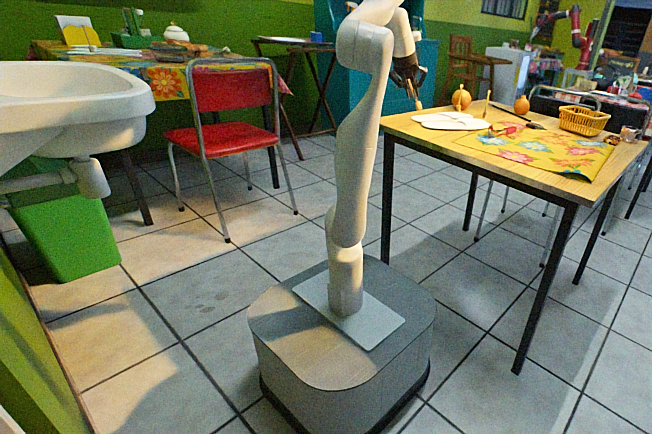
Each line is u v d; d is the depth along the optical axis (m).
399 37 0.966
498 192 2.639
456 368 1.262
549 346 1.403
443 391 1.178
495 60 3.786
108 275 1.447
